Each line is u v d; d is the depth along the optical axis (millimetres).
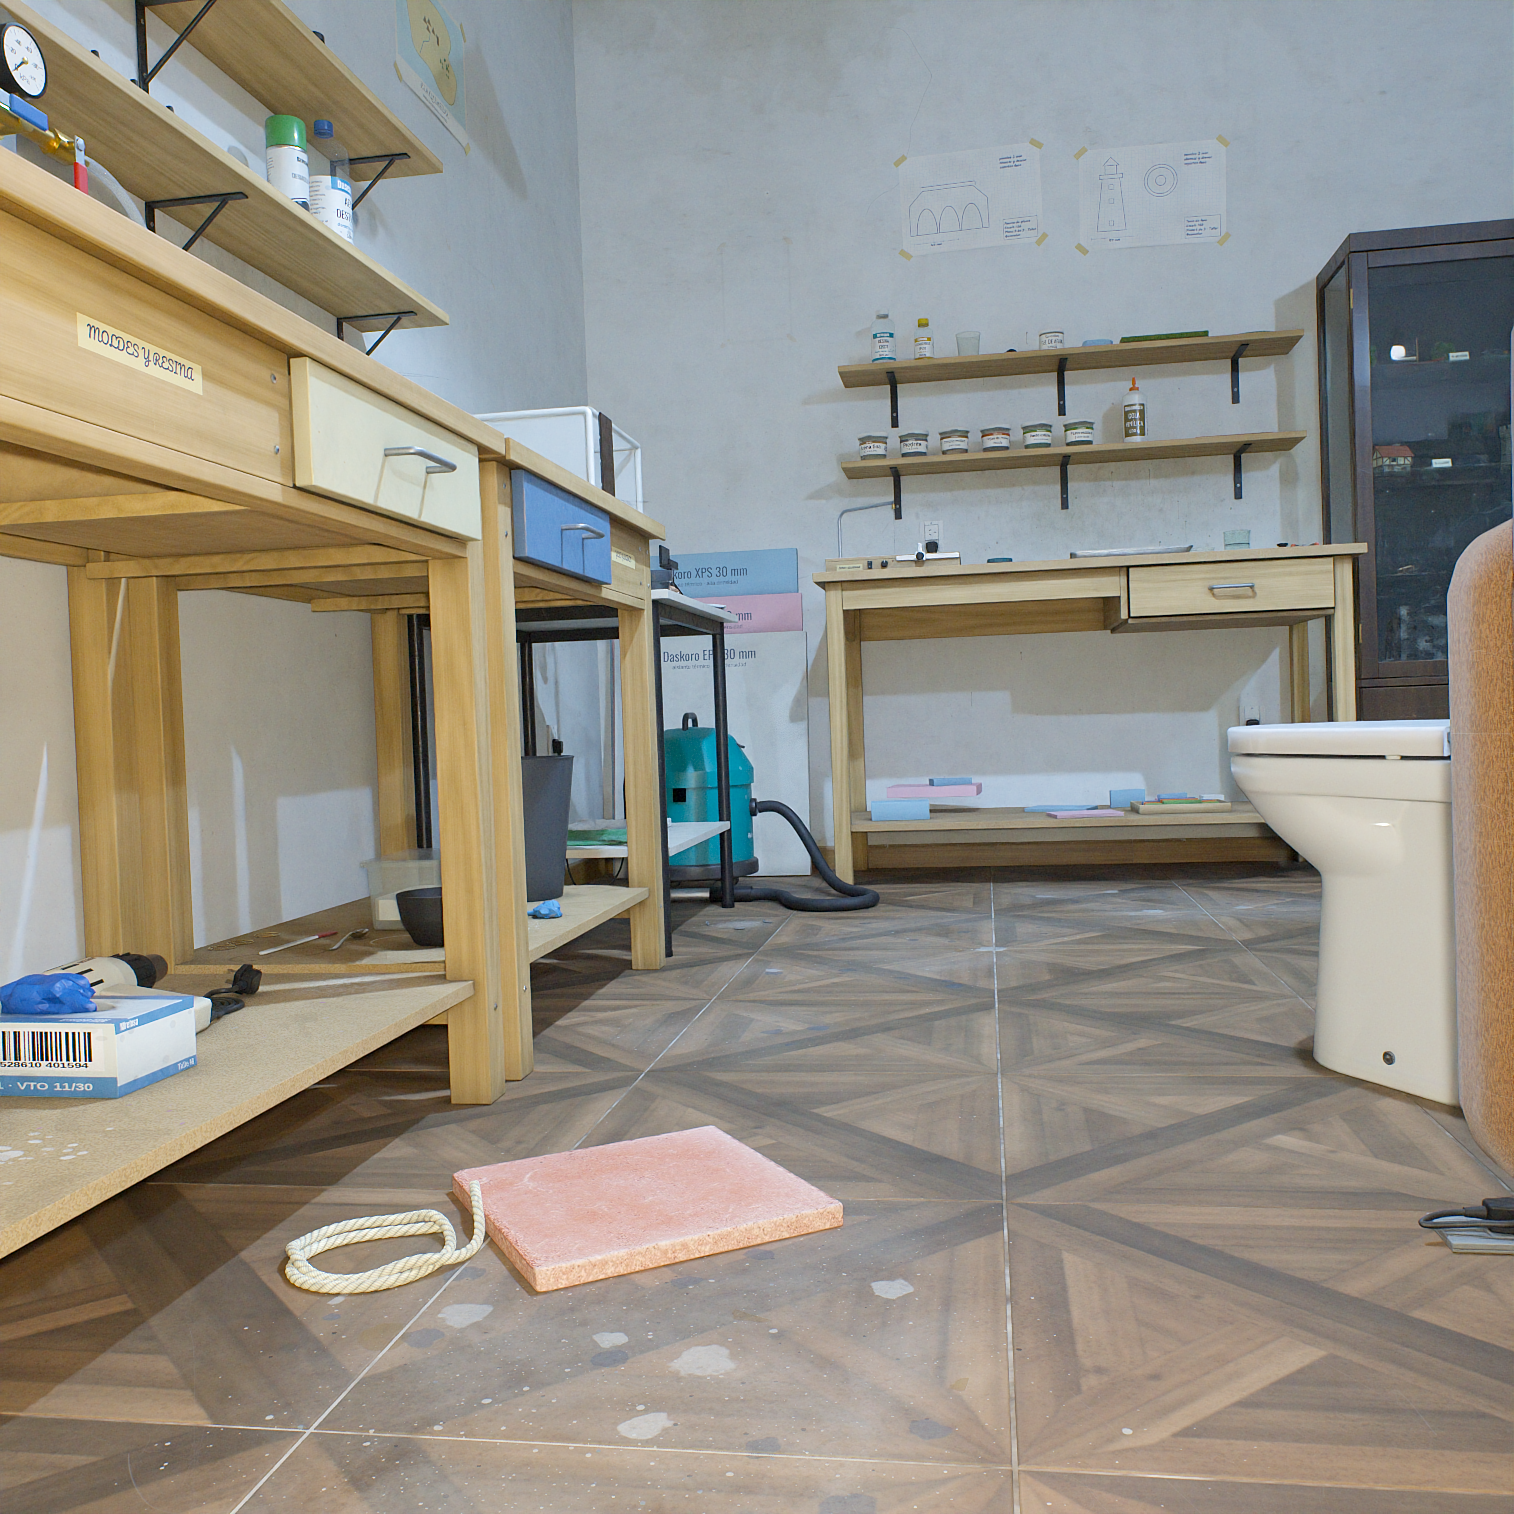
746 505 4328
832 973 2562
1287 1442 890
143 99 1749
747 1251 1243
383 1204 1402
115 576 1811
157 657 1939
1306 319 4037
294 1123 1706
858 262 4248
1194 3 4063
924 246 4212
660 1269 1209
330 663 2609
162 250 1052
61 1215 968
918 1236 1263
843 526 4280
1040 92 4143
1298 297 4039
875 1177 1428
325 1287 1180
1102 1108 1643
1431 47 3959
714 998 2381
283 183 2288
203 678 2182
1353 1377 972
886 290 4236
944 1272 1180
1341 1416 920
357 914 2423
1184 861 4128
